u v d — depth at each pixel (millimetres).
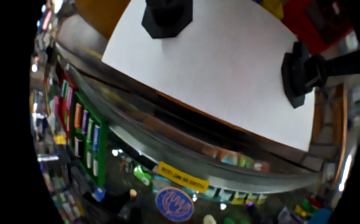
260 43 332
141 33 328
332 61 92
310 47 711
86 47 1243
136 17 339
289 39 346
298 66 256
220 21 338
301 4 463
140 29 331
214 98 304
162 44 323
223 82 310
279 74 319
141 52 319
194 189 178
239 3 355
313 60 189
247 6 355
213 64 316
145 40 324
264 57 325
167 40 325
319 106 690
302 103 298
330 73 113
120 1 585
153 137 197
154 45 322
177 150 194
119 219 73
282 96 309
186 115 1132
